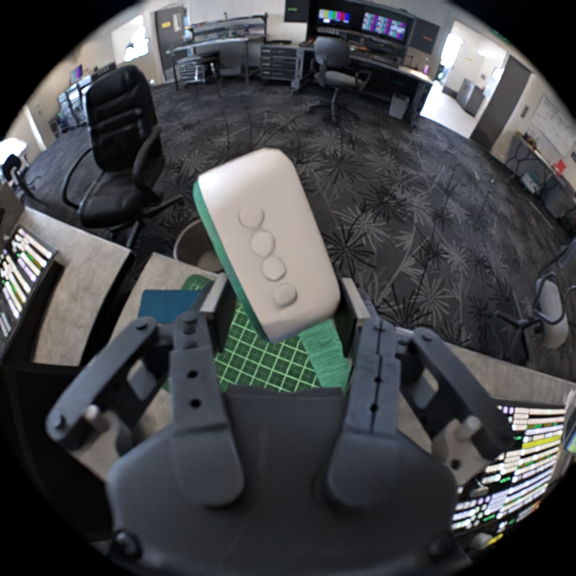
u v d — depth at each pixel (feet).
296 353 1.367
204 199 0.260
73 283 1.430
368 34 5.326
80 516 0.268
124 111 2.324
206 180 0.264
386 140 6.597
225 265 0.294
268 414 0.167
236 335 1.386
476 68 8.142
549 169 5.037
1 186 1.040
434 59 5.243
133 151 2.970
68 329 1.272
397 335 0.282
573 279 5.361
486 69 7.046
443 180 6.023
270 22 5.673
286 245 0.292
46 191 5.389
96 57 5.399
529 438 0.980
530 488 0.656
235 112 6.870
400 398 1.285
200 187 0.261
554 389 1.231
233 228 0.275
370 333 0.258
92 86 1.600
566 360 3.746
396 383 0.175
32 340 1.137
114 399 0.166
